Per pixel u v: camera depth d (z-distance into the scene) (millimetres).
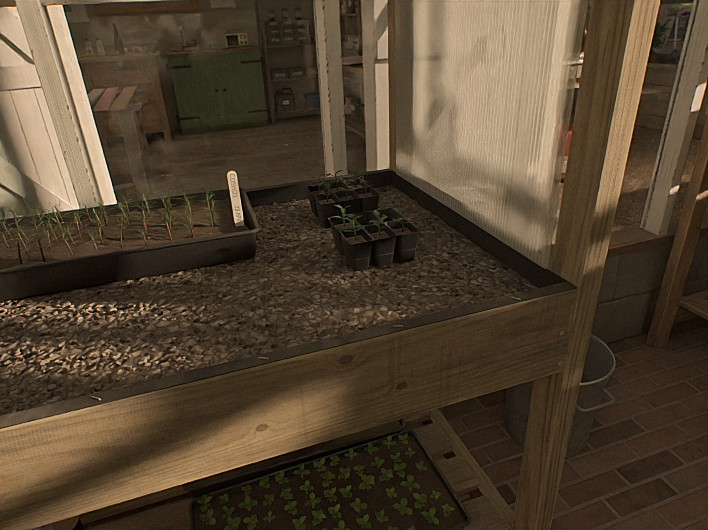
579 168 677
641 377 1776
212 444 624
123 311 794
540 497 923
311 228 1060
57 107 1027
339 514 1021
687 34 1557
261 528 1020
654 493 1361
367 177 1278
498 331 708
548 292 715
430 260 901
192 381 577
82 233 964
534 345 745
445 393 725
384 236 880
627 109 613
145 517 1118
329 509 1033
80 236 943
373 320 738
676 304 1848
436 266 882
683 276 1792
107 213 982
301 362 616
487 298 781
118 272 867
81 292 859
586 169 665
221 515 1054
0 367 681
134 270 874
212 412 604
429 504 1056
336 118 1227
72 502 592
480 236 945
